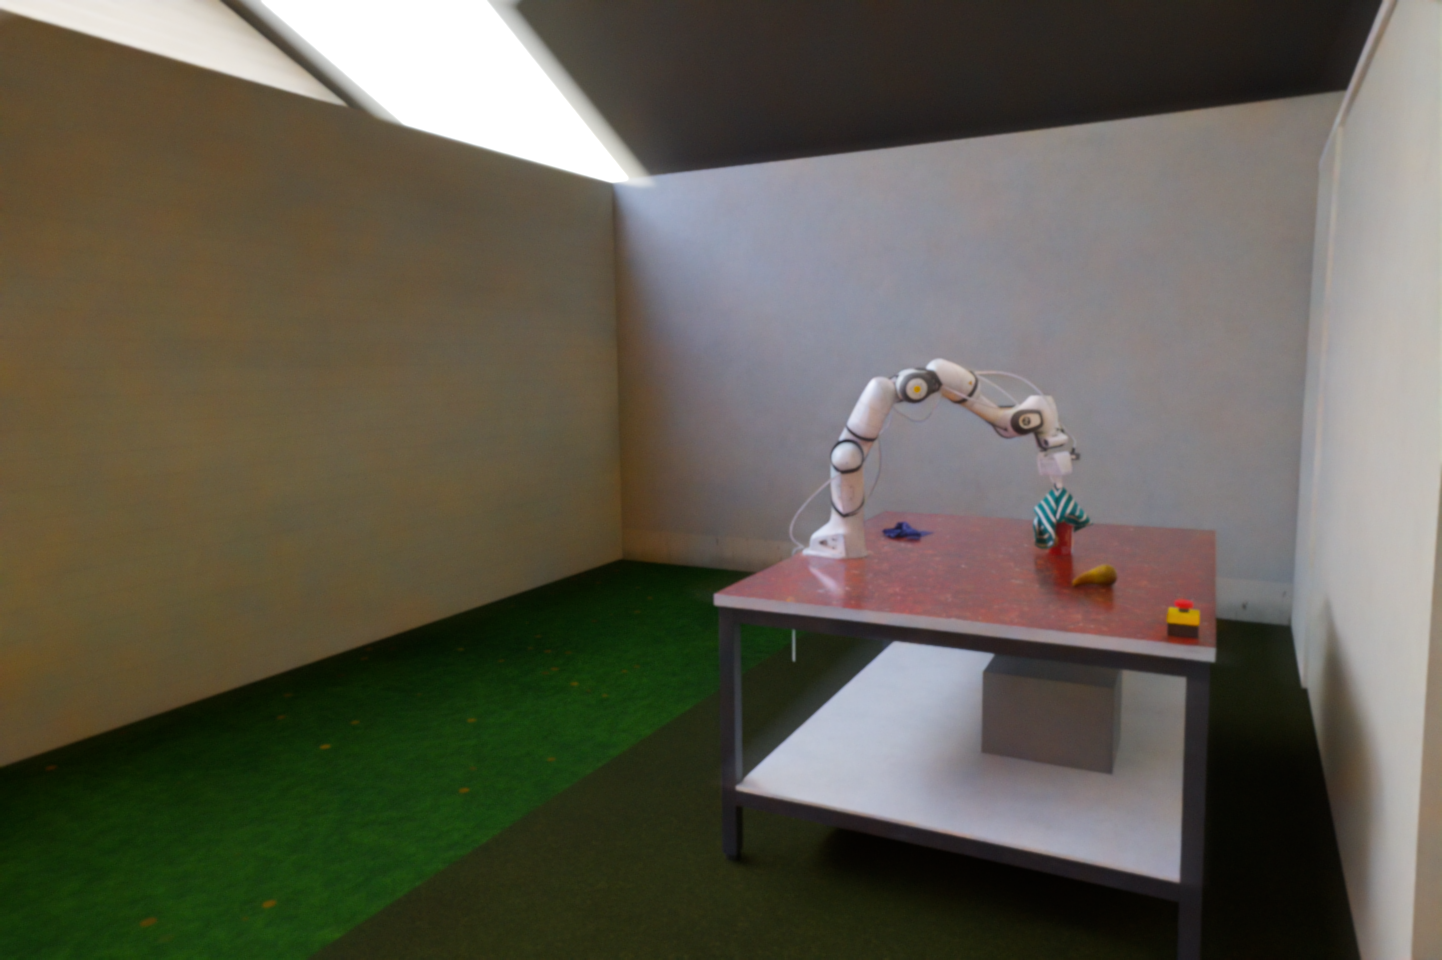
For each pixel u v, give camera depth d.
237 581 4.553
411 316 5.420
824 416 6.507
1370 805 2.365
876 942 2.518
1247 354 5.333
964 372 3.260
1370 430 2.656
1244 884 2.785
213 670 4.469
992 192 5.850
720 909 2.675
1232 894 2.735
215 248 4.390
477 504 5.953
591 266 6.886
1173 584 2.892
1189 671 2.307
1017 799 2.788
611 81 6.420
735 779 2.891
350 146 5.015
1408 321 2.136
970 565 3.183
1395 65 2.610
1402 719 1.977
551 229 6.474
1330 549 3.600
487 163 5.909
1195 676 2.303
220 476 4.454
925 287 6.098
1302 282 5.183
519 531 6.314
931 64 5.706
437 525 5.663
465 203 5.757
